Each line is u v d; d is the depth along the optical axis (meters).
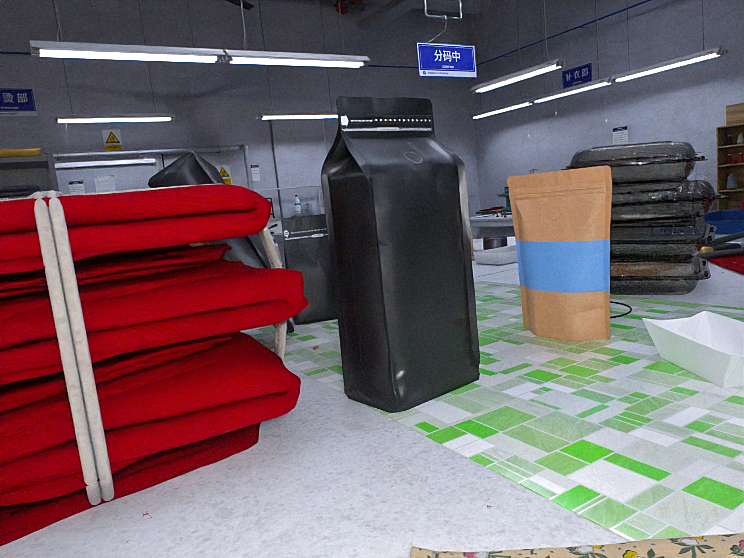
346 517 0.398
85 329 0.415
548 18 7.862
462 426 0.527
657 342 0.657
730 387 0.552
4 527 0.413
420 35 8.771
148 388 0.461
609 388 0.583
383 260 0.556
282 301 0.492
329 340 0.910
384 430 0.540
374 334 0.572
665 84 6.625
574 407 0.544
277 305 0.488
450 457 0.472
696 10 6.204
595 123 7.500
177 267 0.534
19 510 0.447
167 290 0.456
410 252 0.570
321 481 0.454
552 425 0.509
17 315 0.406
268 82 6.993
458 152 9.327
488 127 9.188
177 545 0.385
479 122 9.345
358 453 0.497
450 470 0.450
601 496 0.389
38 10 6.159
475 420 0.538
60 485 0.403
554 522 0.367
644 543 0.332
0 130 6.059
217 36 7.171
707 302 0.908
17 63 6.095
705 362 0.566
